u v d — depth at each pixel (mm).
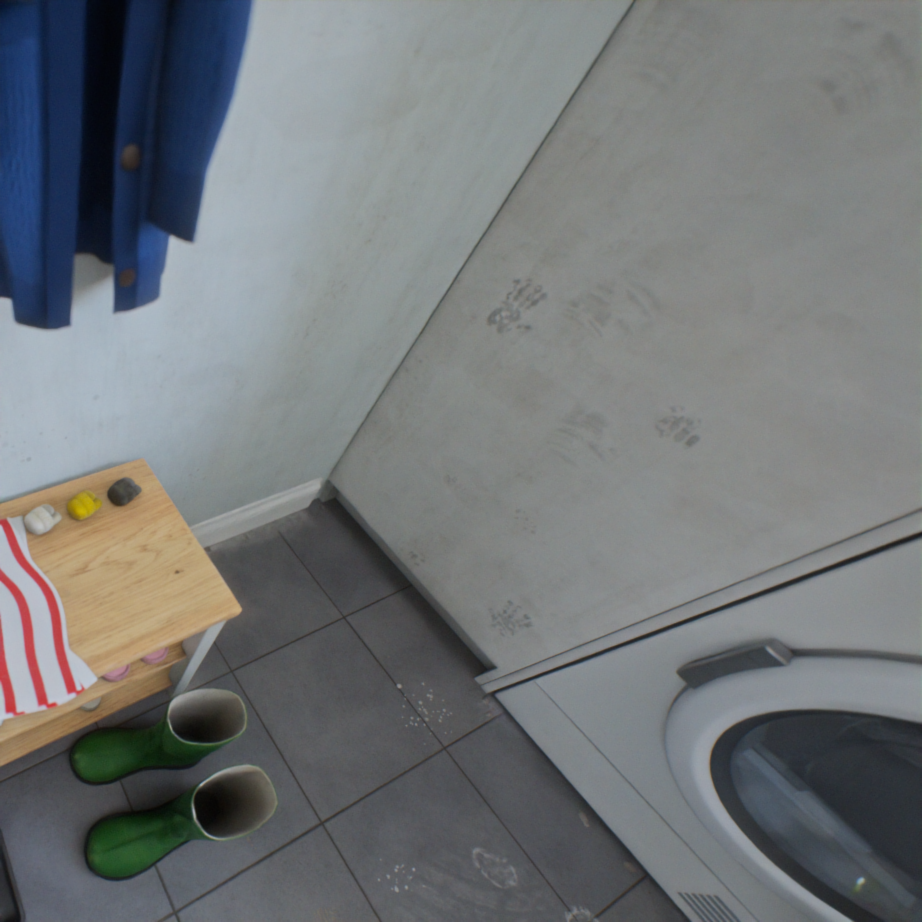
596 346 696
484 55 538
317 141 534
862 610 569
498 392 836
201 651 815
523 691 1004
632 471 706
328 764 997
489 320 811
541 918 866
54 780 963
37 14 297
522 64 567
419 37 493
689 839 814
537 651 928
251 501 1215
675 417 646
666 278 611
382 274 752
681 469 657
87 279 546
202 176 381
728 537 638
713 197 557
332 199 603
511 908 873
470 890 886
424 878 894
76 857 894
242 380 812
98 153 439
